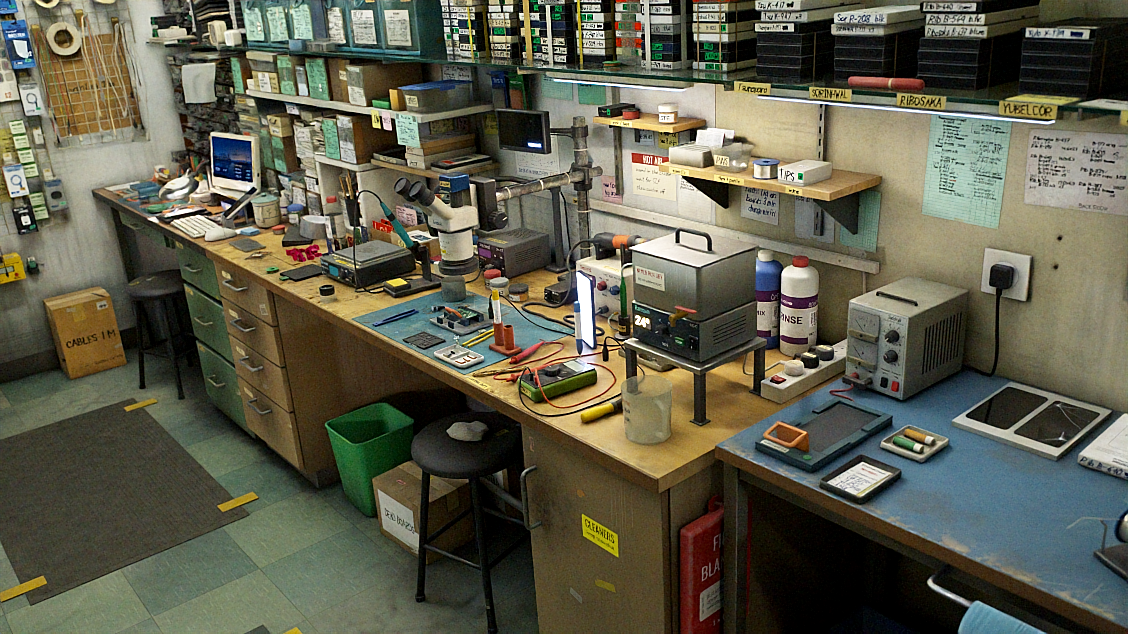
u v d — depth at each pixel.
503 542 2.710
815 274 1.908
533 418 1.786
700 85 2.102
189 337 4.233
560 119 2.512
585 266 2.245
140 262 4.307
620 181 2.383
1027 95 1.313
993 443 1.505
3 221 3.902
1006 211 1.639
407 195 2.100
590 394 1.858
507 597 2.473
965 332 1.765
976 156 1.652
